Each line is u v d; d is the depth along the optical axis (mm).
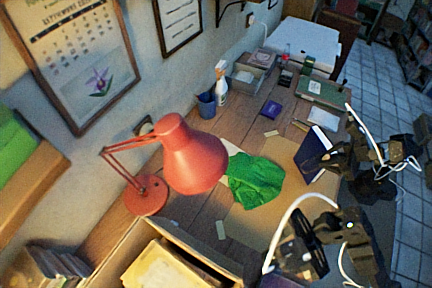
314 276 321
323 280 670
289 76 1102
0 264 346
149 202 707
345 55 1792
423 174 1565
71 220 560
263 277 535
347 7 1548
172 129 318
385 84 2453
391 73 2650
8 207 188
